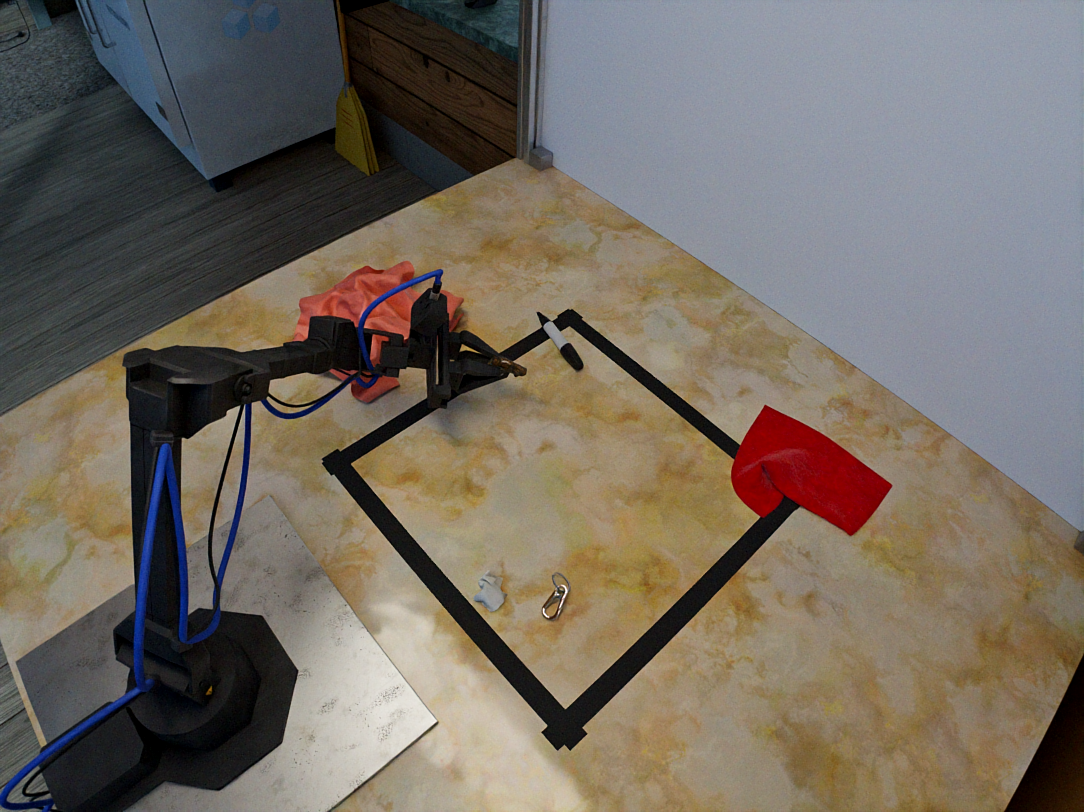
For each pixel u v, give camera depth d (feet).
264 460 3.028
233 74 7.511
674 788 2.235
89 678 2.317
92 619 2.465
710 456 3.152
